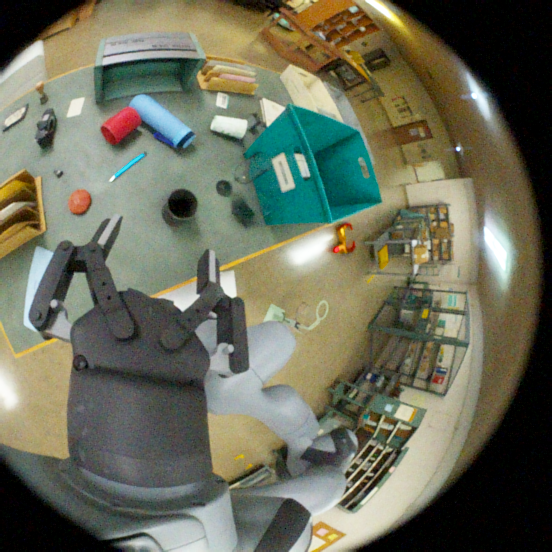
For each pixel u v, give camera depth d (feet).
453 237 11.814
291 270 6.049
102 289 0.283
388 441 4.382
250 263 5.275
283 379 6.165
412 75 8.718
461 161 9.011
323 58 8.789
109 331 0.264
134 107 1.254
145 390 0.181
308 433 1.046
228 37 4.431
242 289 5.177
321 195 1.373
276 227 2.327
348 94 9.834
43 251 1.092
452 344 4.695
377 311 10.379
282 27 6.490
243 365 0.371
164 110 1.361
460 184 8.878
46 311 0.202
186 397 0.214
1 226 0.666
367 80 7.457
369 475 3.384
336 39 4.121
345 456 0.733
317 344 7.001
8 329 0.816
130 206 1.515
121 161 1.424
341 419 7.987
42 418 2.052
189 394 0.222
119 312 0.274
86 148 1.216
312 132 1.808
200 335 1.576
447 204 11.372
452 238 11.613
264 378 1.085
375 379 8.886
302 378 6.716
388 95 15.223
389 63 9.996
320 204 1.430
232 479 5.303
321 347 7.169
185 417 0.192
